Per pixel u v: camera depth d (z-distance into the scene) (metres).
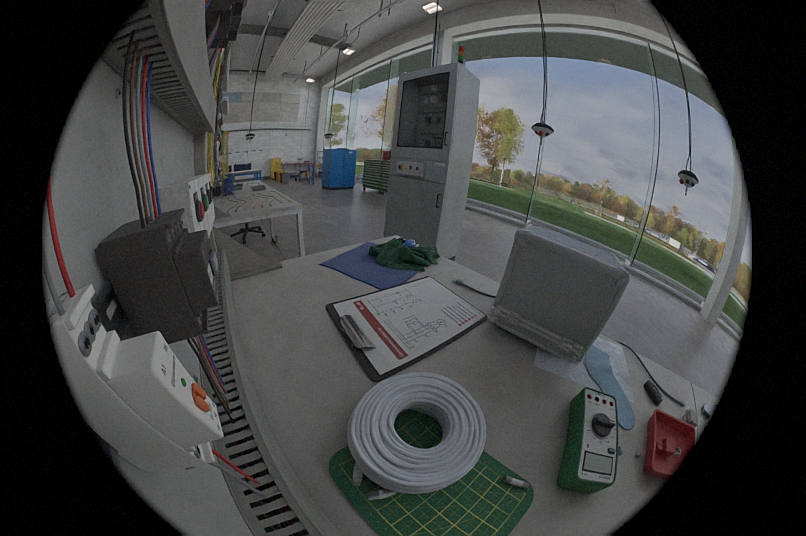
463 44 4.842
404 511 0.113
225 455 0.084
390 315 0.454
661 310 1.473
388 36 5.542
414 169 2.040
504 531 0.067
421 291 0.552
